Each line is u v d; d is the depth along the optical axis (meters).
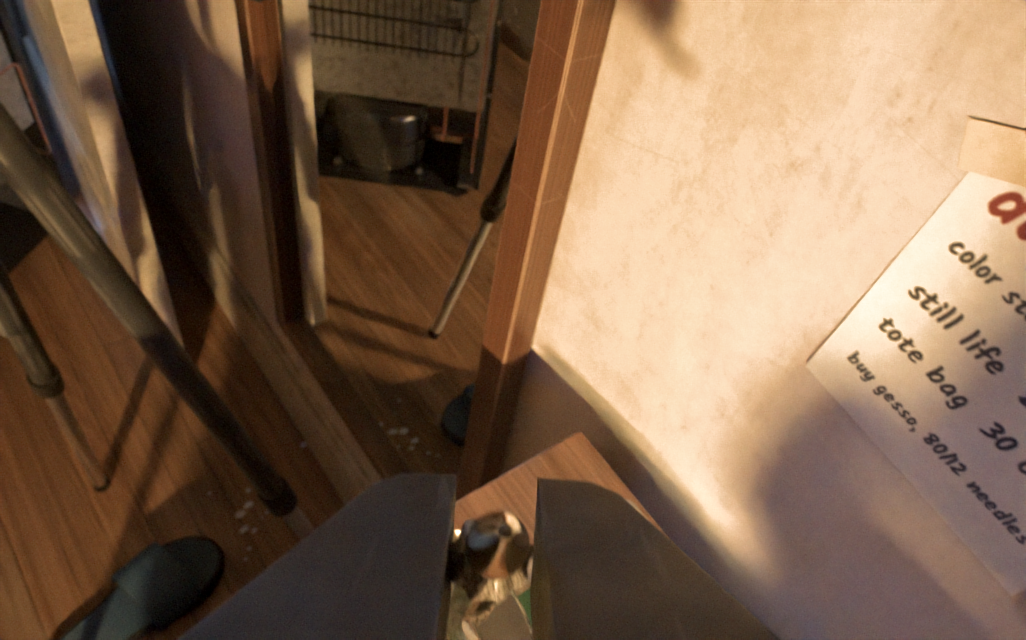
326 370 1.091
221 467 1.329
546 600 0.127
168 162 1.479
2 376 1.368
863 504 0.414
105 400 1.370
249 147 1.037
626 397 0.554
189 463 1.325
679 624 0.116
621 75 0.436
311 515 1.302
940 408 0.352
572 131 0.467
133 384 1.397
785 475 0.454
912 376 0.358
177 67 1.170
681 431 0.518
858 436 0.400
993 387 0.329
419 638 0.109
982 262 0.313
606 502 0.152
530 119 0.469
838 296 0.376
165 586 1.136
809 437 0.427
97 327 1.456
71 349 1.420
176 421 1.367
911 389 0.361
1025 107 0.281
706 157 0.409
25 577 1.179
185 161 1.364
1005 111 0.286
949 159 0.309
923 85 0.306
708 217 0.424
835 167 0.351
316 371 1.091
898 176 0.329
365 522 0.139
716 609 0.120
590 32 0.417
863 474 0.407
